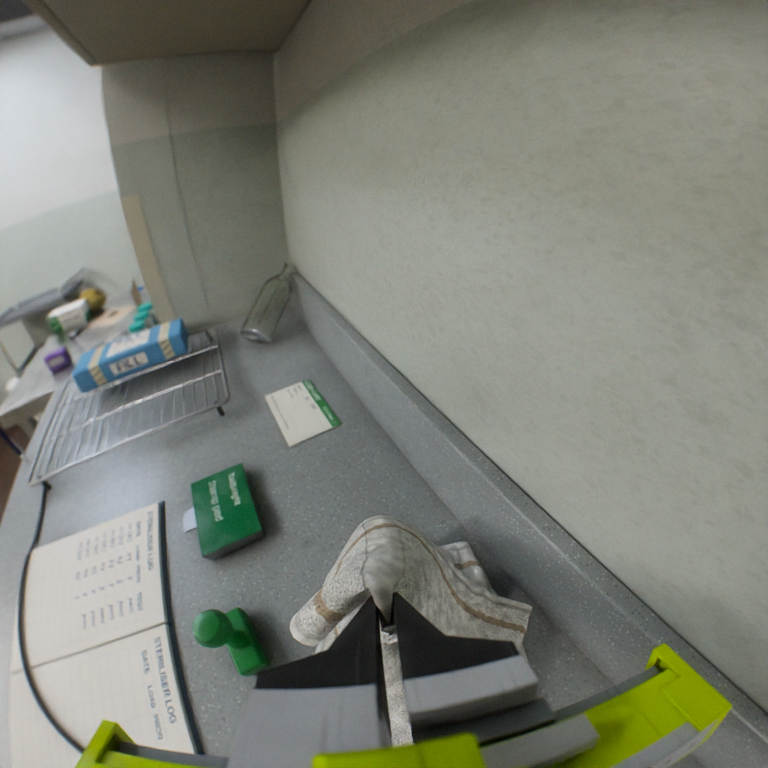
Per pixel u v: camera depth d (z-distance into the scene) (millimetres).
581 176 121
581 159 117
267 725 51
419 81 164
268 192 540
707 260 95
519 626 217
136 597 193
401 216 244
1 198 643
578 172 121
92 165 968
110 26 120
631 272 123
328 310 464
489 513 263
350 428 412
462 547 287
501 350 210
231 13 196
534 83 112
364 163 259
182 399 380
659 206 101
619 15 69
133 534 238
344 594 124
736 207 79
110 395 401
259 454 359
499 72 122
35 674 99
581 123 108
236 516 275
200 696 155
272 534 283
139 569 213
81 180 968
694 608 143
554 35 92
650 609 169
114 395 403
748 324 91
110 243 1298
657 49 68
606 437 166
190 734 127
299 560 268
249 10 201
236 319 654
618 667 188
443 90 154
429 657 83
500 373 219
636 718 59
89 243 1197
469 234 192
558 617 233
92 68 632
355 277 367
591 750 53
